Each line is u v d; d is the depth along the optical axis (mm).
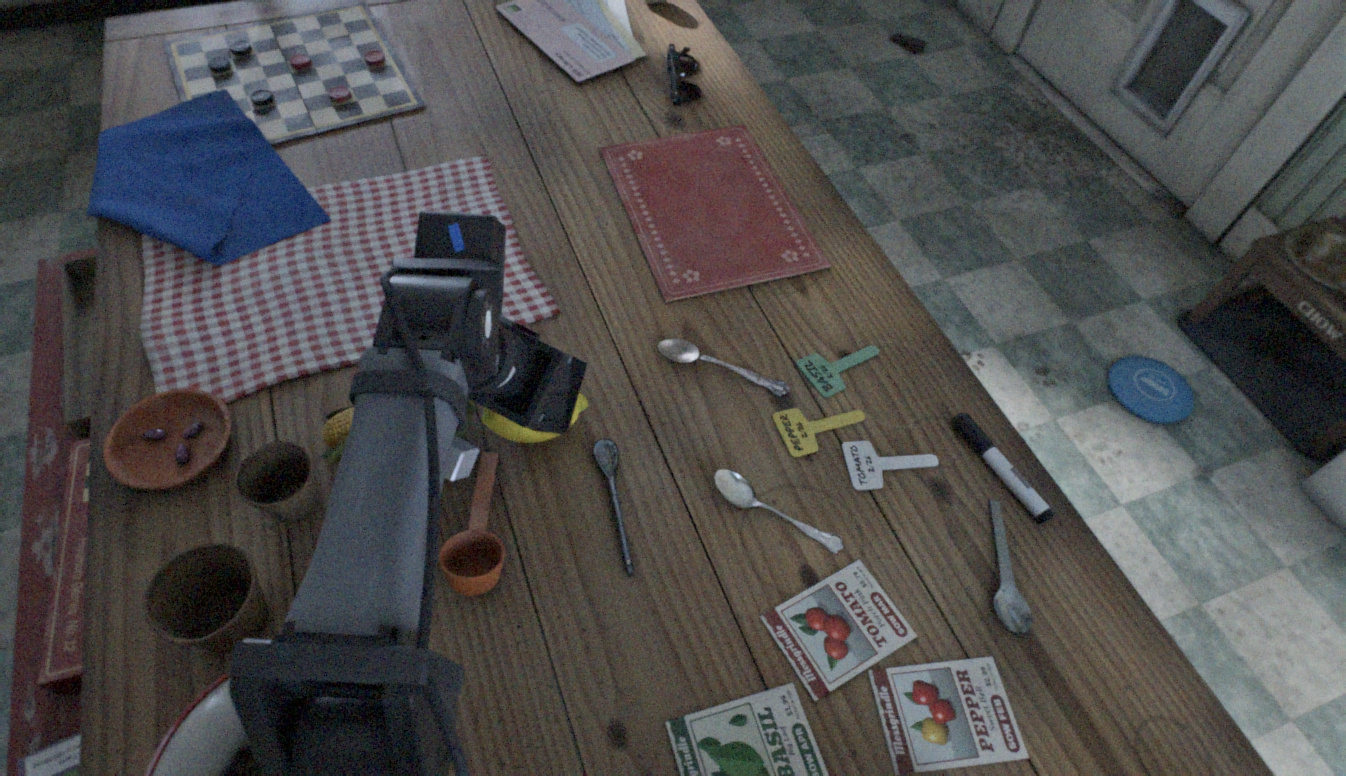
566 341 872
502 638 677
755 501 764
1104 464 1705
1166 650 702
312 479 697
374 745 406
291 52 1155
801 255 963
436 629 679
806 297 929
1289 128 1881
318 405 805
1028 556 749
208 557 645
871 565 735
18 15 2401
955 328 1912
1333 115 1797
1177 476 1697
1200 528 1626
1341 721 1411
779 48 2589
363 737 407
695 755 629
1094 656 696
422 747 389
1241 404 1822
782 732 643
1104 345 1905
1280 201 1954
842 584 720
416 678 361
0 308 1793
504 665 664
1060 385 1826
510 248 948
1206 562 1581
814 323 906
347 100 1093
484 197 994
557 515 748
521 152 1056
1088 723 662
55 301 1245
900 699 663
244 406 800
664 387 842
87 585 685
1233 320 1970
